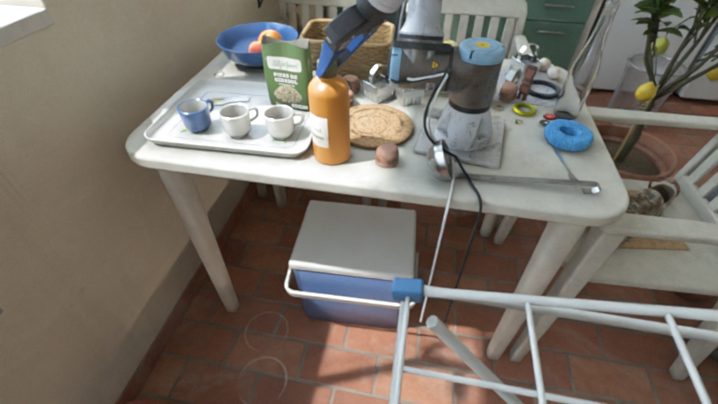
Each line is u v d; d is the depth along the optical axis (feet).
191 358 4.118
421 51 2.395
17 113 2.348
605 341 4.288
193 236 3.525
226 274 4.093
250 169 2.611
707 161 3.807
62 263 2.800
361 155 2.736
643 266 3.301
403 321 1.130
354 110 3.125
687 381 3.978
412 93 3.175
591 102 8.205
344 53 2.231
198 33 4.051
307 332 4.337
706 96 8.007
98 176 3.014
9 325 2.475
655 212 3.542
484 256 5.149
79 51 2.704
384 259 3.707
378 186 2.496
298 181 2.570
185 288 4.460
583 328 4.400
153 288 3.879
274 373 4.003
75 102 2.728
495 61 2.341
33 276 2.592
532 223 5.600
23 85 2.360
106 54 2.933
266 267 4.988
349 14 1.790
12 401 2.565
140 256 3.622
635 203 3.464
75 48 2.670
